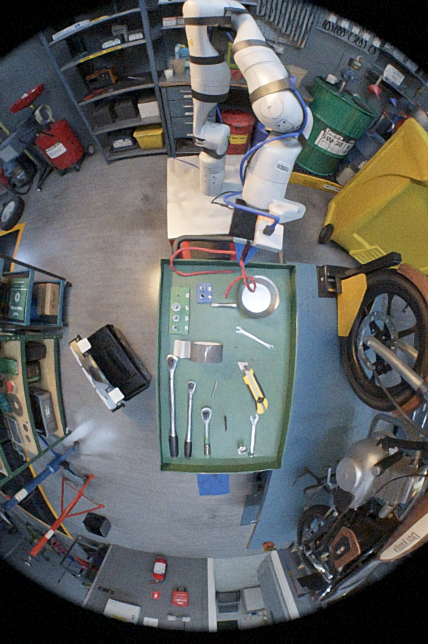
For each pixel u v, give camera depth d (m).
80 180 1.569
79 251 1.491
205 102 0.300
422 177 0.332
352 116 0.651
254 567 1.078
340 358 0.867
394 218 0.744
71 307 1.446
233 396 0.582
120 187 1.550
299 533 0.618
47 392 1.221
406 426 0.390
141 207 1.526
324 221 1.489
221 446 0.565
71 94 0.602
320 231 1.516
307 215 1.529
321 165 1.290
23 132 0.799
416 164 0.359
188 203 0.733
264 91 0.148
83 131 1.352
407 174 0.442
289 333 0.600
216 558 1.141
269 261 1.485
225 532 1.225
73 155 1.354
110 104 0.934
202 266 0.618
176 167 0.752
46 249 1.496
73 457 1.311
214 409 0.578
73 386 1.385
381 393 0.527
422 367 0.343
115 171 1.571
